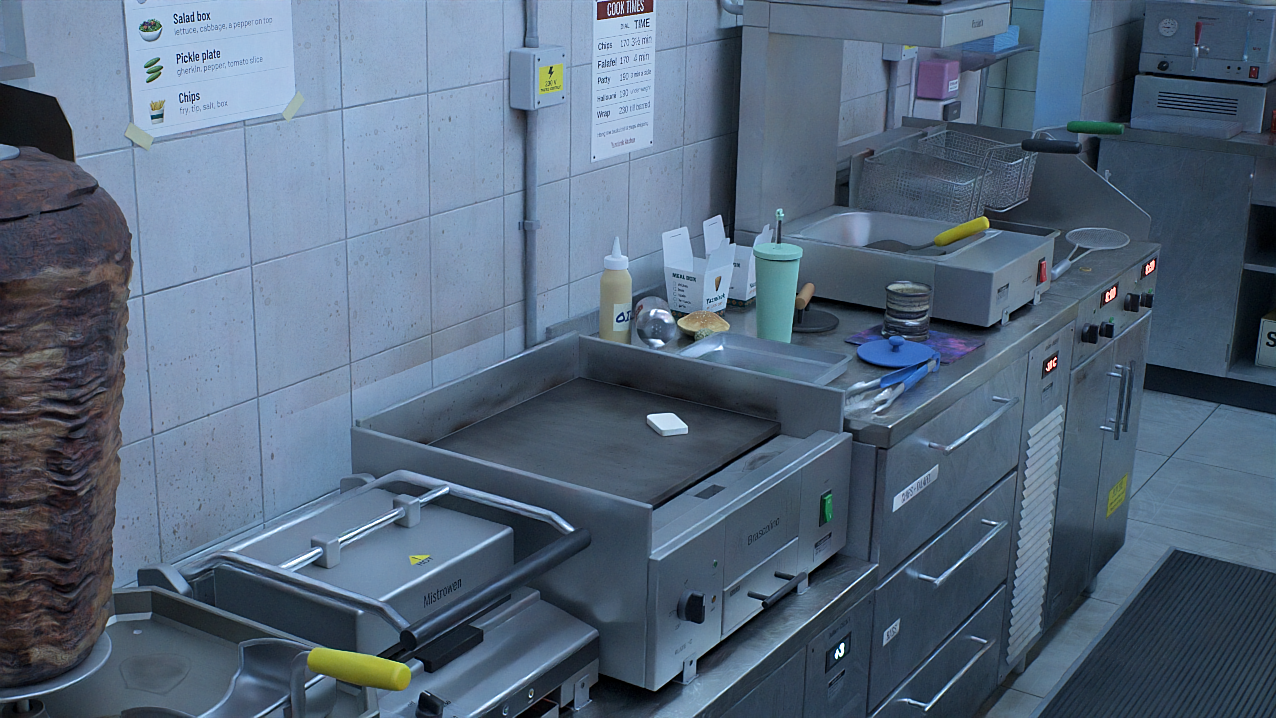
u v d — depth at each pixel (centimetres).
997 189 404.1
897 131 413.9
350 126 251.2
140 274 221.9
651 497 244.4
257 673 186.5
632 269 327.8
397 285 267.4
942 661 313.3
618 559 226.5
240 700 182.2
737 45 347.2
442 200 273.2
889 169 387.7
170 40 218.4
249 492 247.0
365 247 259.1
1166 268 554.2
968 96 462.9
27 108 178.8
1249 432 535.7
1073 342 348.8
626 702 230.0
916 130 415.9
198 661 191.2
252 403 244.2
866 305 334.7
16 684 163.9
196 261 229.7
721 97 345.5
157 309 225.2
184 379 231.8
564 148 300.4
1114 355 377.1
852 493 275.5
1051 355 336.1
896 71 412.8
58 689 164.5
